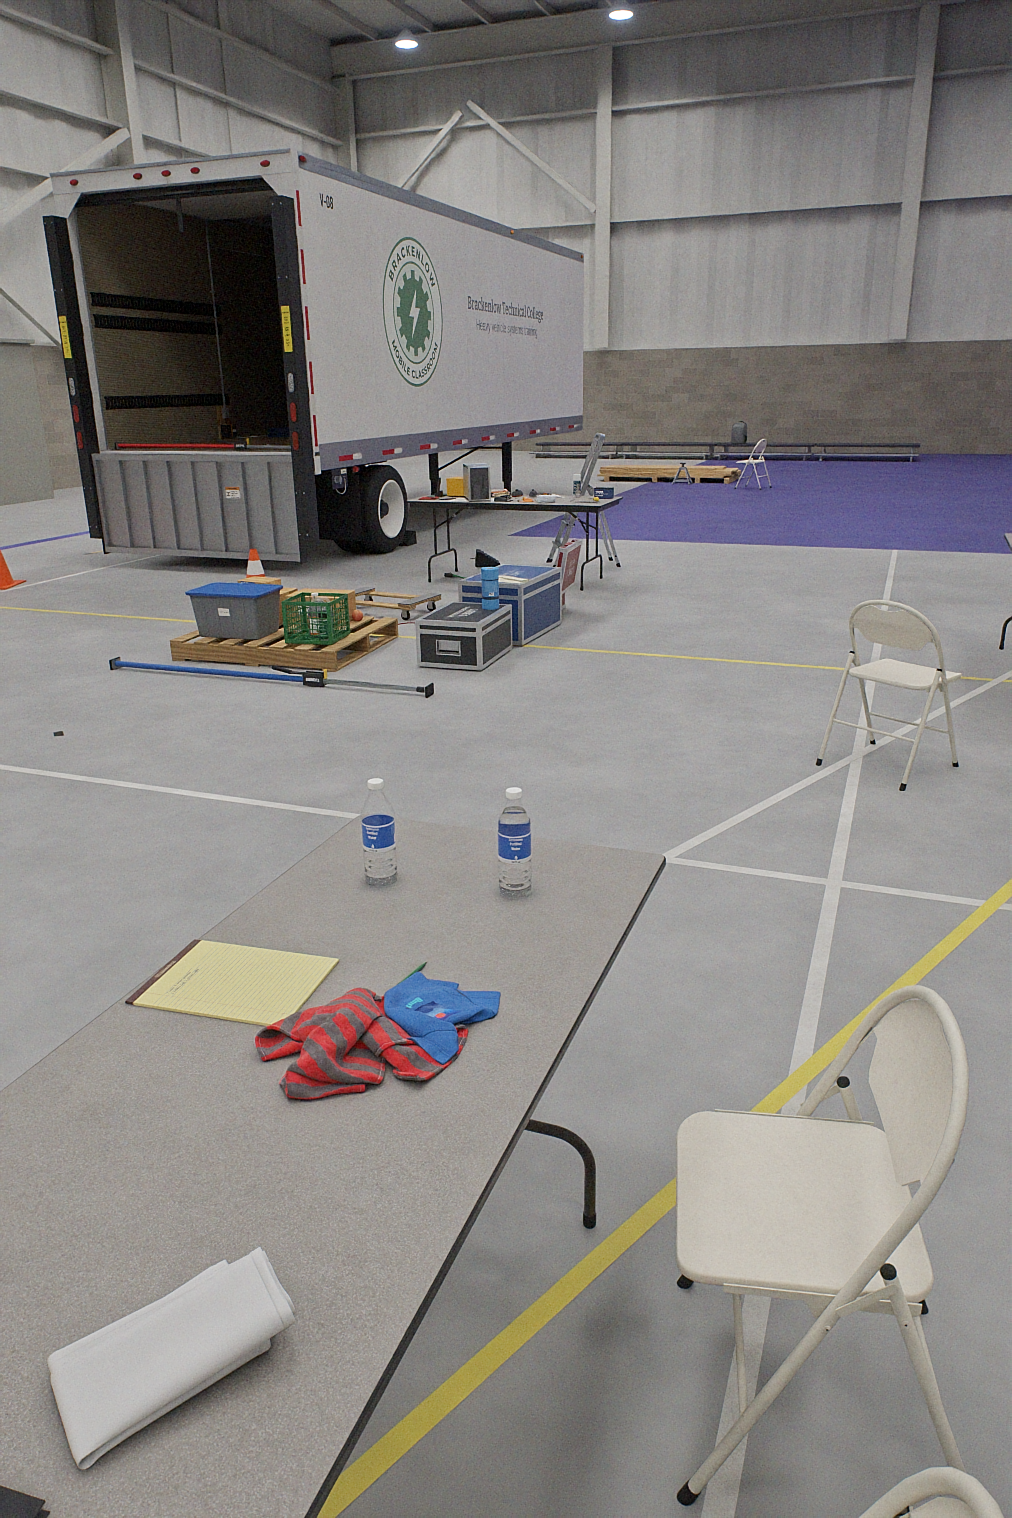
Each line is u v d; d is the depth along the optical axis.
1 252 17.859
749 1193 1.744
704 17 23.451
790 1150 1.838
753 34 23.578
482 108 26.097
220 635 7.023
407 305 11.108
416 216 11.089
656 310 26.187
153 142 20.983
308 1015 1.686
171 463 10.145
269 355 13.196
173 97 21.408
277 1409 1.064
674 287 25.873
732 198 24.811
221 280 12.156
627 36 24.101
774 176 24.352
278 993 1.784
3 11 17.229
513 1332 2.011
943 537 11.896
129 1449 1.026
